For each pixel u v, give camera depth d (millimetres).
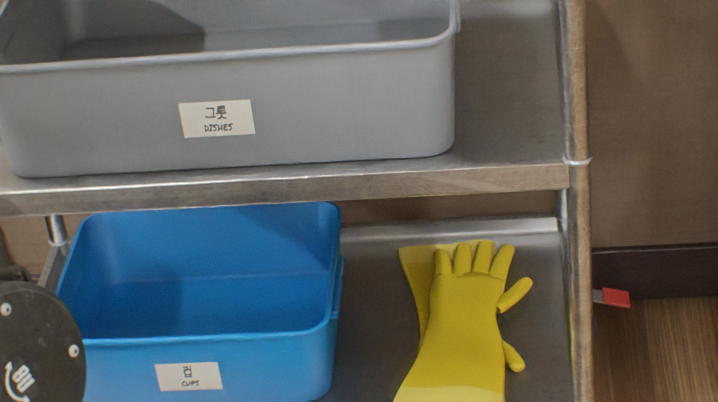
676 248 2326
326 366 1924
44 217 2363
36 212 1697
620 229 2326
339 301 1977
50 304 964
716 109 2212
